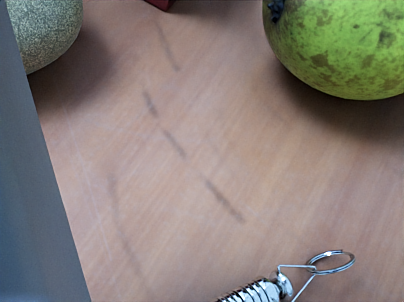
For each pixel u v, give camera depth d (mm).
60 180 195
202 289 186
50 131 204
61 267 67
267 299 177
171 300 182
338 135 225
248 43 240
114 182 199
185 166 207
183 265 189
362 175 218
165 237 192
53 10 188
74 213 191
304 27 195
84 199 194
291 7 196
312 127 225
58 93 212
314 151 220
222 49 236
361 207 211
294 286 192
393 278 200
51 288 57
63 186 194
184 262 189
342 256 201
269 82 232
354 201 212
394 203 215
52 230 69
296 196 209
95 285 180
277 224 202
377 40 193
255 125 220
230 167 210
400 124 233
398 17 191
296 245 199
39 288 54
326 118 228
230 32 241
